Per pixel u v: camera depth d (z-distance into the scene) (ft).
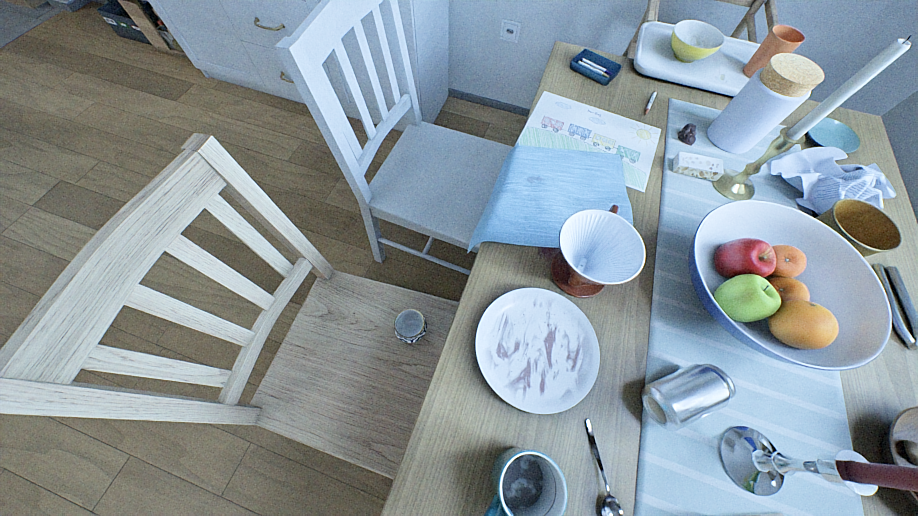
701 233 1.931
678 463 1.573
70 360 1.358
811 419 1.680
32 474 3.474
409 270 4.671
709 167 2.306
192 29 5.381
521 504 1.466
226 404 2.159
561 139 2.514
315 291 2.920
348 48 4.701
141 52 6.629
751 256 1.777
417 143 3.754
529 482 1.504
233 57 5.608
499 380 1.681
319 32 2.248
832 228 1.982
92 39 6.764
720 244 2.003
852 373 1.795
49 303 1.270
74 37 6.774
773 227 1.974
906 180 3.842
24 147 5.439
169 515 3.359
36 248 4.637
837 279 1.830
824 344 1.583
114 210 4.955
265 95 6.186
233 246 4.750
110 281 1.455
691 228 2.183
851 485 1.163
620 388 1.721
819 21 3.818
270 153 5.554
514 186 2.270
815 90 4.382
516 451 1.348
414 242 4.877
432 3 4.418
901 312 1.966
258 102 6.096
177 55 6.590
